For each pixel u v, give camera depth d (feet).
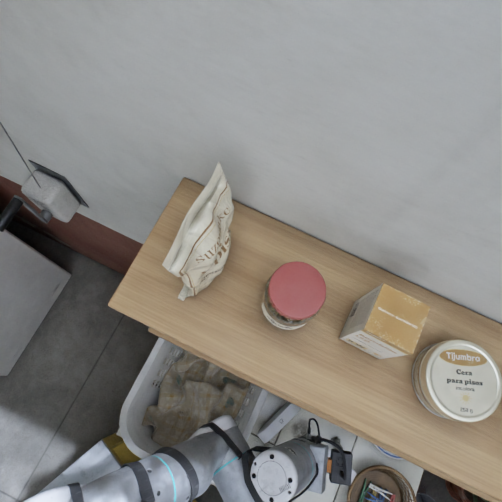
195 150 1.848
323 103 1.219
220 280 1.993
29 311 6.267
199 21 1.149
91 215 4.049
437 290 2.024
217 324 1.930
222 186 1.518
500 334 2.000
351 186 1.545
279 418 3.972
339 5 0.920
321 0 0.929
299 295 1.607
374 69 1.031
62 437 6.405
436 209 1.436
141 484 2.286
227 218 1.648
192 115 1.599
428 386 1.759
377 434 1.831
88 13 1.332
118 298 1.938
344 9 0.923
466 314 2.019
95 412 6.539
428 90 1.015
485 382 1.779
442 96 1.012
